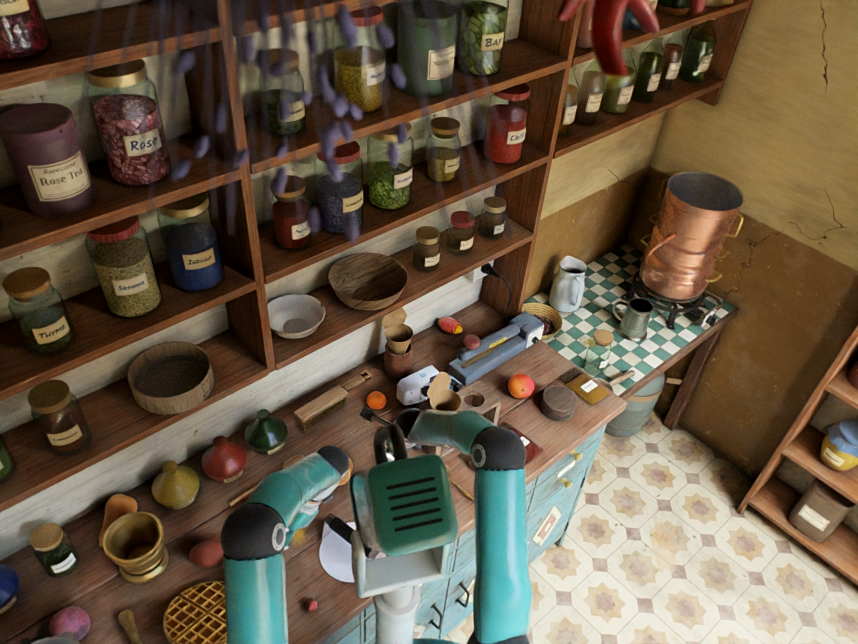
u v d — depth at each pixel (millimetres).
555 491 2144
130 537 1551
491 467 1167
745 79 2195
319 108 1380
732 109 2268
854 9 1888
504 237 1951
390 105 1406
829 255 2228
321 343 1609
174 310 1292
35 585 1515
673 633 2361
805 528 2536
